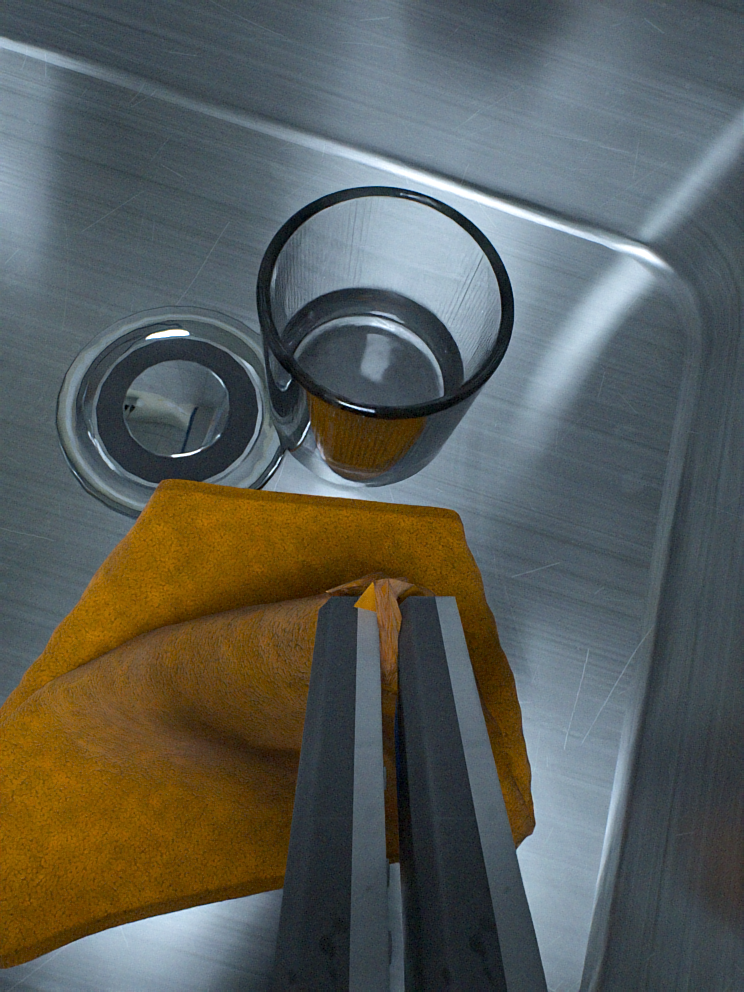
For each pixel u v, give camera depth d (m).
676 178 0.249
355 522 0.235
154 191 0.264
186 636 0.148
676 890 0.188
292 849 0.057
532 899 0.211
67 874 0.192
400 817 0.079
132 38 0.260
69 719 0.184
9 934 0.182
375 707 0.072
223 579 0.222
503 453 0.251
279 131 0.277
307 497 0.235
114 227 0.258
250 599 0.223
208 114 0.277
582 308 0.272
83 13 0.256
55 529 0.225
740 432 0.228
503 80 0.233
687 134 0.233
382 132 0.268
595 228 0.281
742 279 0.252
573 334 0.269
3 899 0.184
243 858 0.203
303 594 0.226
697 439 0.253
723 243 0.256
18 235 0.252
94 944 0.195
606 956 0.206
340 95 0.257
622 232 0.280
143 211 0.261
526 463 0.251
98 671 0.174
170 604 0.216
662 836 0.201
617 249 0.282
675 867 0.191
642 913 0.198
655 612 0.239
